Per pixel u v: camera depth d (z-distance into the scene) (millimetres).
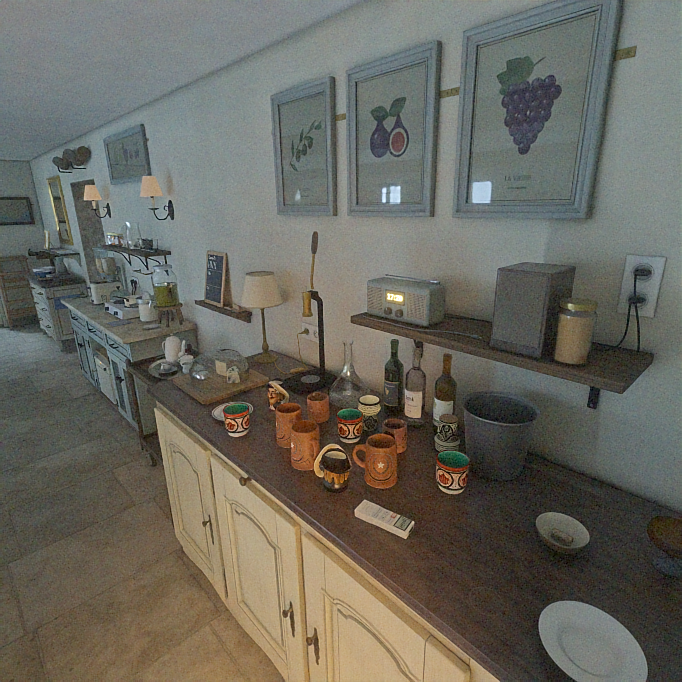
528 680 734
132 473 2918
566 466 1345
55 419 3690
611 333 1168
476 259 1412
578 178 1125
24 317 6673
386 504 1168
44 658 1731
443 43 1331
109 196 4003
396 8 1421
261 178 2187
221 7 1531
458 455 1241
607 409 1219
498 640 802
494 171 1291
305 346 2233
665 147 998
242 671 1670
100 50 1928
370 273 1777
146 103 2941
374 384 1911
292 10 1567
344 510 1148
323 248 1957
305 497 1202
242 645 1765
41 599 1991
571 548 946
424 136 1427
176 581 2072
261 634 1560
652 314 1082
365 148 1633
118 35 1763
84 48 1900
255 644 1768
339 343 2025
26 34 1734
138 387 3017
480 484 1242
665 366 1094
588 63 1060
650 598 879
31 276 5827
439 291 1348
